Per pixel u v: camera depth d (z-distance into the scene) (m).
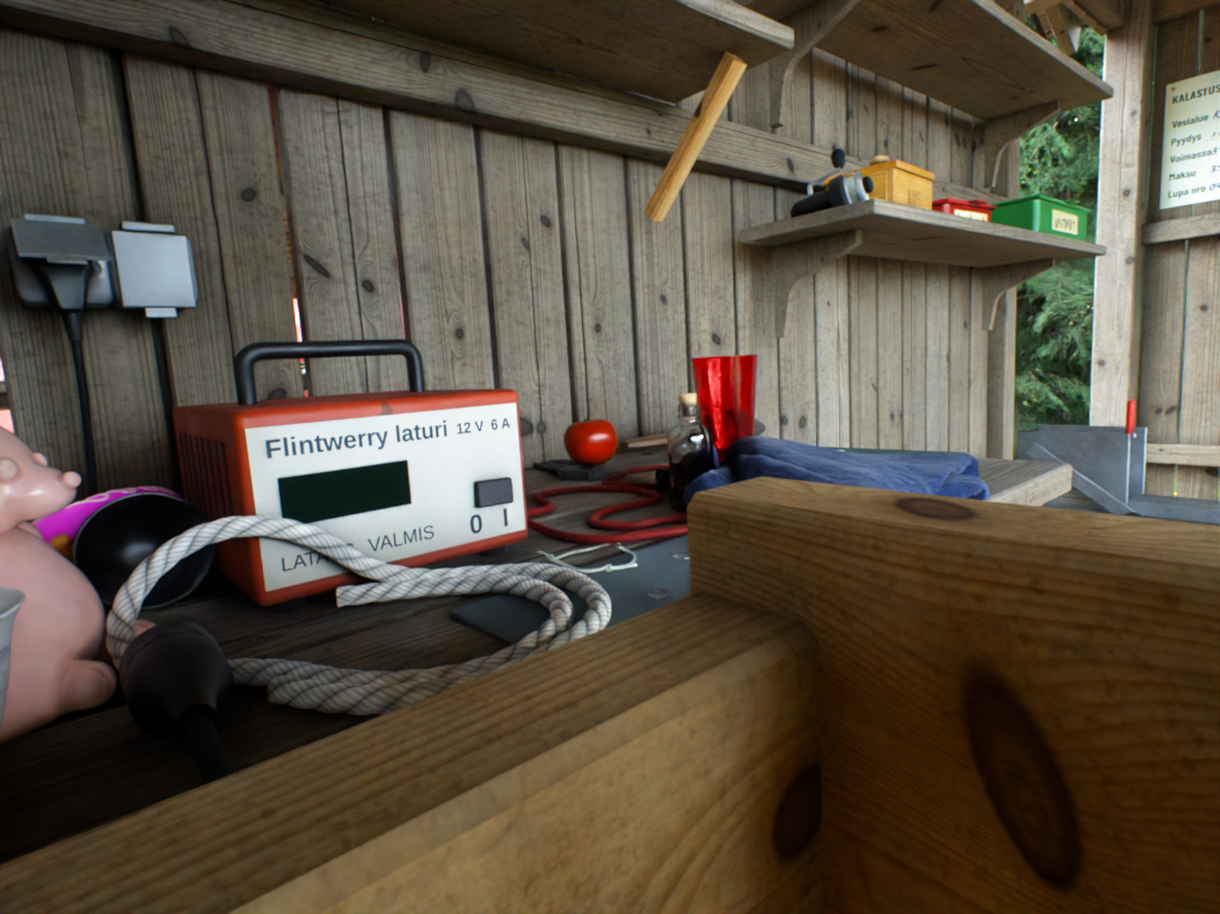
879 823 0.172
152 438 0.661
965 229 1.154
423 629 0.353
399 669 0.307
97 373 0.631
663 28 0.788
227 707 0.281
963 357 1.839
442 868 0.111
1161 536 0.139
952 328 1.785
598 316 1.011
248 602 0.414
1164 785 0.126
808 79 1.312
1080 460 1.211
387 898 0.105
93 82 0.618
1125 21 2.401
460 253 0.860
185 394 0.677
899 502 0.182
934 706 0.157
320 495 0.389
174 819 0.115
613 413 1.042
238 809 0.116
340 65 0.712
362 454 0.404
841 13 1.062
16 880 0.103
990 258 1.579
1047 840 0.142
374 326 0.795
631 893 0.139
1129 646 0.127
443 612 0.376
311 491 0.386
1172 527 0.145
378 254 0.793
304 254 0.741
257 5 0.660
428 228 0.831
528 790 0.122
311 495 0.386
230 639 0.356
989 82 1.468
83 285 0.569
